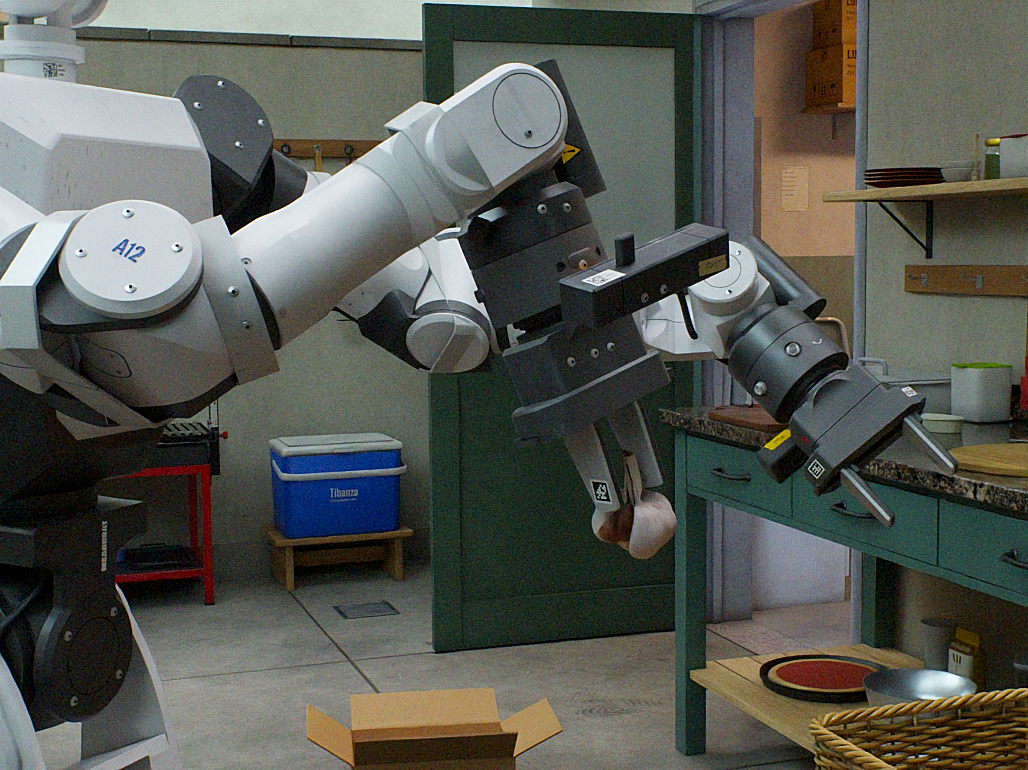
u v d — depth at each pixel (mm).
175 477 5779
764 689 3540
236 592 5576
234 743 3850
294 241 860
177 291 802
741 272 1322
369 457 5643
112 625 1138
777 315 1319
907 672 3312
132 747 1158
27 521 1074
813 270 6662
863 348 3996
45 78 1069
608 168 4741
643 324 1390
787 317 1319
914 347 3778
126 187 1056
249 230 867
